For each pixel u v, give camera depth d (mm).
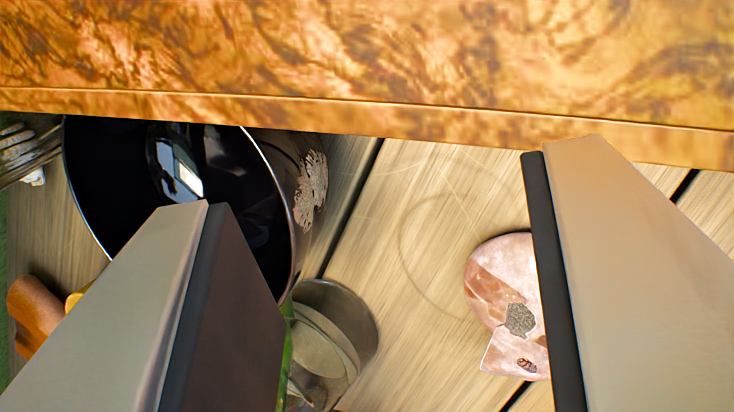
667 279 50
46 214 602
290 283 373
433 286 440
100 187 439
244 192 453
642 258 52
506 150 376
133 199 452
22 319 617
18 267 669
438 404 485
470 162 390
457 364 461
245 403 68
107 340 59
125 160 445
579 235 56
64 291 645
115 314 62
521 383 445
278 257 431
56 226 602
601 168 61
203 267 66
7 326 773
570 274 53
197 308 62
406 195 419
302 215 363
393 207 427
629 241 54
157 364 57
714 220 338
